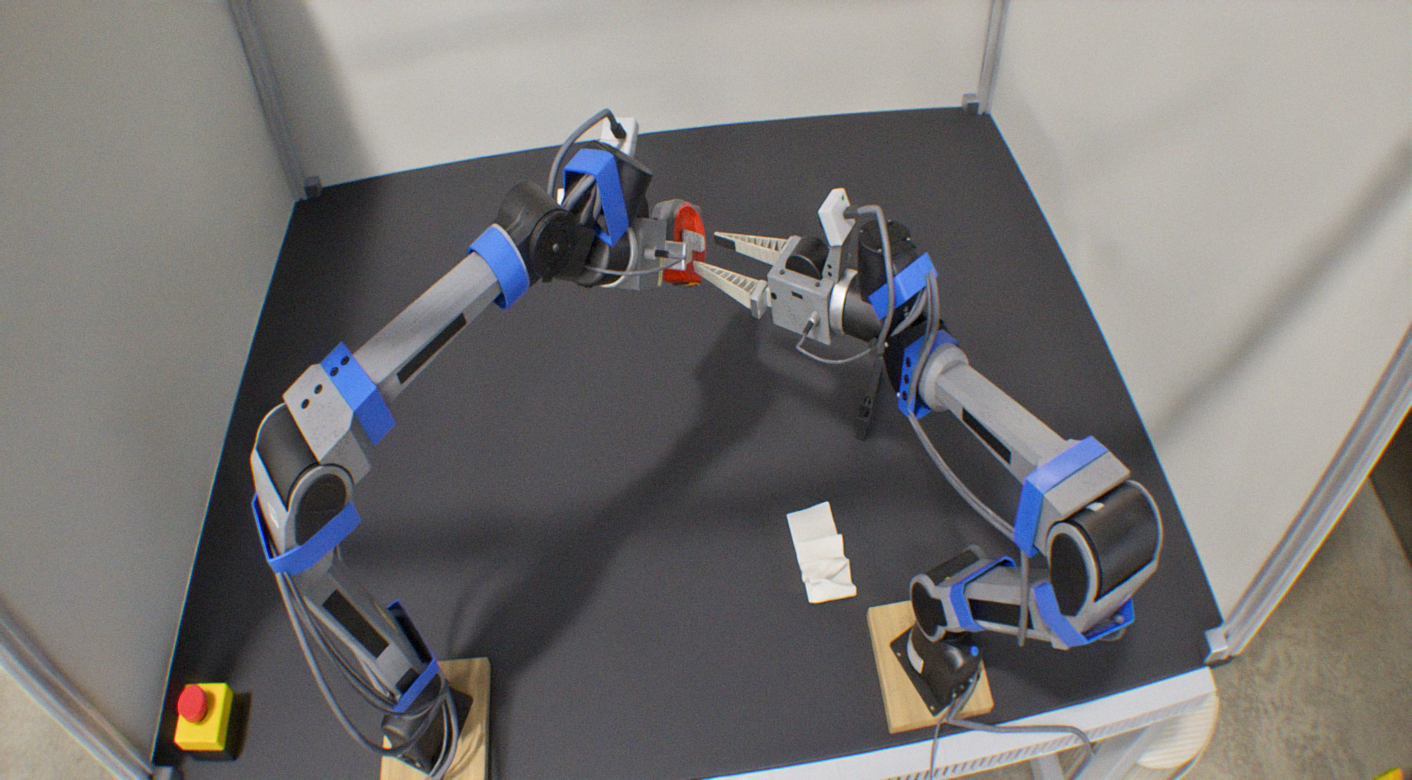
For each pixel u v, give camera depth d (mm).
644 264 844
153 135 1068
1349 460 674
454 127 1573
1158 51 990
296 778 931
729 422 1199
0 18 720
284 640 1041
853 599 1024
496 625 1040
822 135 1583
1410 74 553
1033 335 1251
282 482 613
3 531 715
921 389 773
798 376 1238
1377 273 634
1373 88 607
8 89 742
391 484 1179
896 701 923
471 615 1050
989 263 1351
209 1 1238
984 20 1497
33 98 789
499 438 1213
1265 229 813
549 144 1620
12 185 754
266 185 1467
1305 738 1572
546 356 1299
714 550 1081
